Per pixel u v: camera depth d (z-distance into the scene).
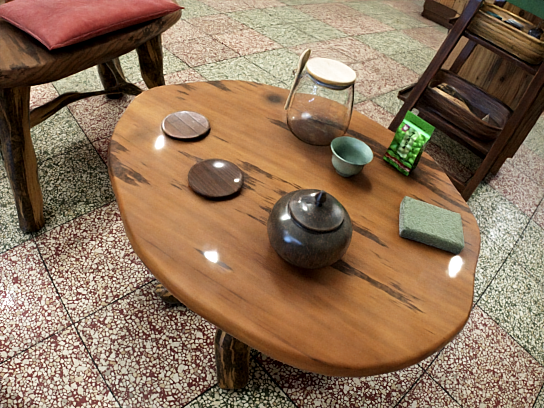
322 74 0.538
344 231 0.410
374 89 1.779
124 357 0.748
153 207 0.478
